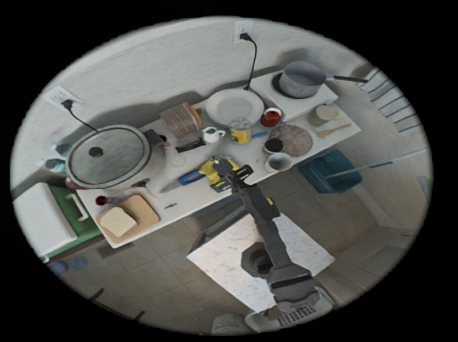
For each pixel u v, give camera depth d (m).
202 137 0.703
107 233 0.645
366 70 0.686
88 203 0.682
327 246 1.340
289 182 1.439
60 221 0.605
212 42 0.494
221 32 0.462
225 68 0.655
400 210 1.075
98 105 0.543
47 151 0.613
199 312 1.242
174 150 0.723
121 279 1.292
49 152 0.626
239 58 0.626
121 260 1.323
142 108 0.673
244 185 0.510
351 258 1.174
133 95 0.580
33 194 0.617
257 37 0.540
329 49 0.753
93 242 0.916
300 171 1.442
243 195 0.476
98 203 0.606
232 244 0.779
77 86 0.427
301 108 0.679
